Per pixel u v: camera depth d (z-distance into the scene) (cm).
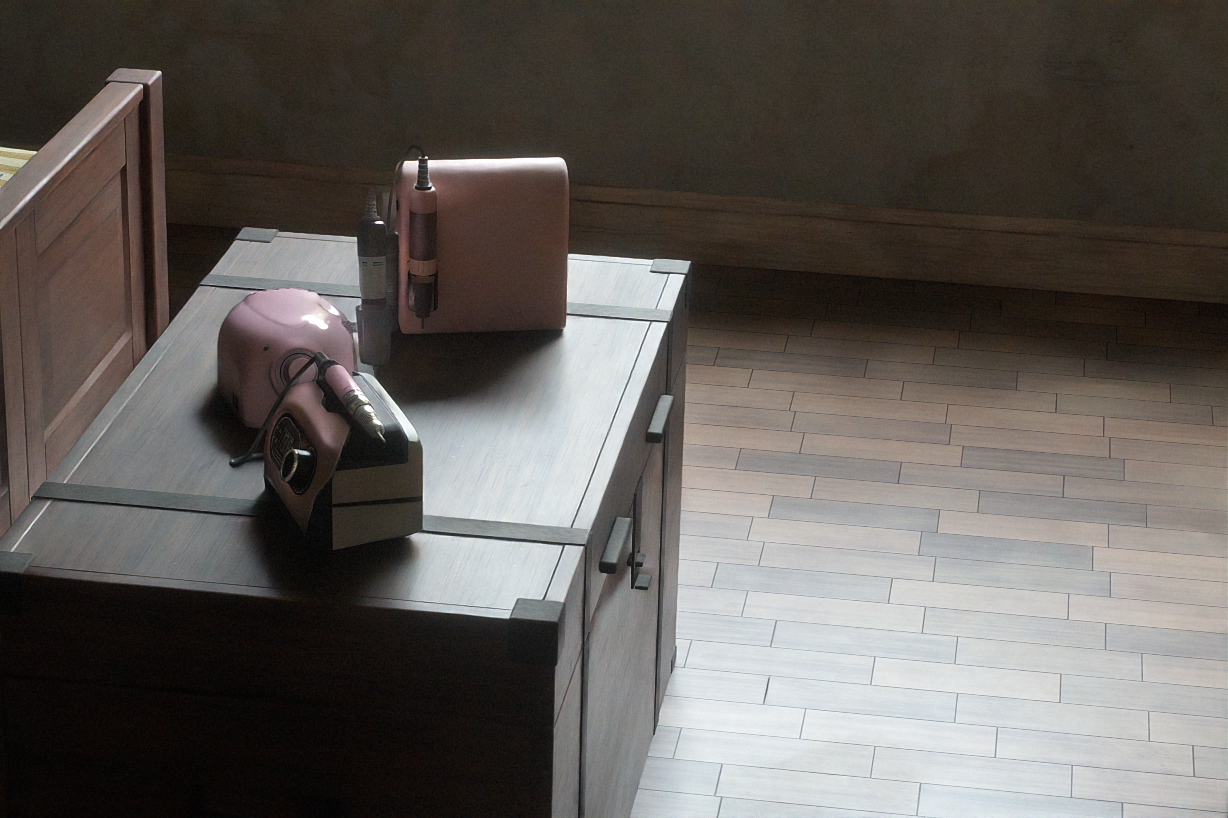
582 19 462.5
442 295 310.8
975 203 464.2
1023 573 375.8
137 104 361.4
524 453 286.0
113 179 356.5
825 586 371.1
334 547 264.8
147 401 295.0
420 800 262.6
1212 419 421.7
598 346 311.1
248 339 290.9
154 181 366.7
